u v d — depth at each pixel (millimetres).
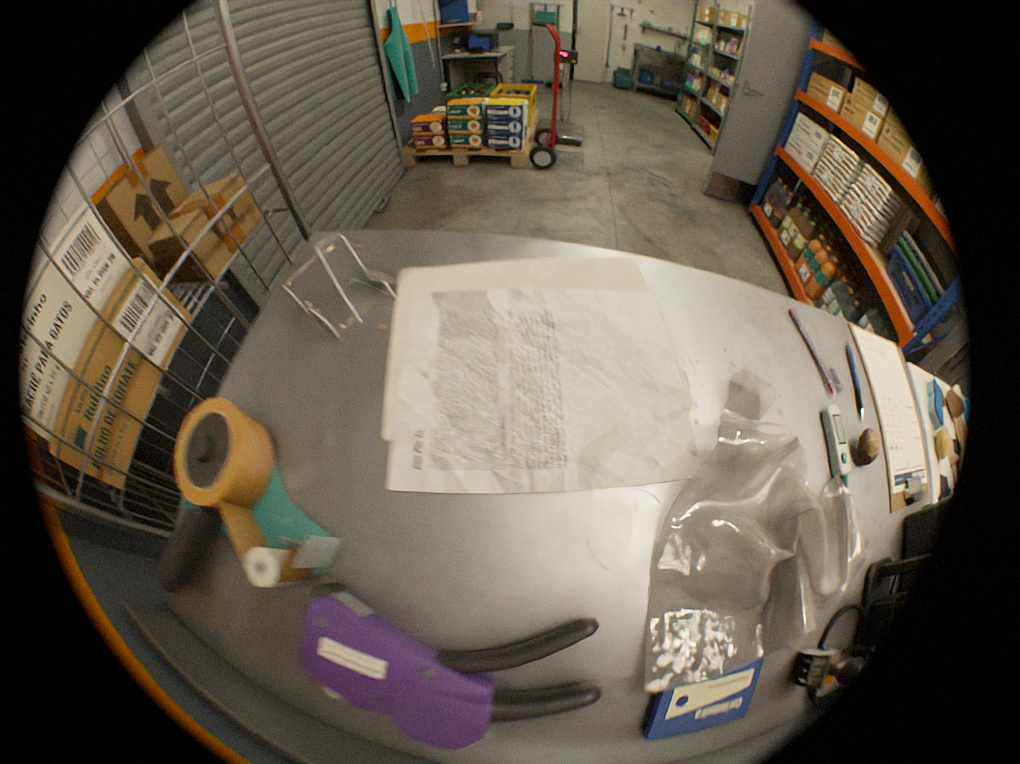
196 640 156
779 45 745
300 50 832
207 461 218
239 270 1018
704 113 2779
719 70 2031
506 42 2834
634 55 3230
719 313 344
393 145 1965
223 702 95
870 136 501
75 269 153
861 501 205
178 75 371
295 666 172
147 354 315
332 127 1322
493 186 2046
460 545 238
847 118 613
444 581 224
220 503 200
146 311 283
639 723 143
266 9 498
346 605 187
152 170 321
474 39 2167
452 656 176
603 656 185
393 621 205
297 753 84
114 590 121
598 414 287
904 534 152
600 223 1817
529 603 213
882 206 611
